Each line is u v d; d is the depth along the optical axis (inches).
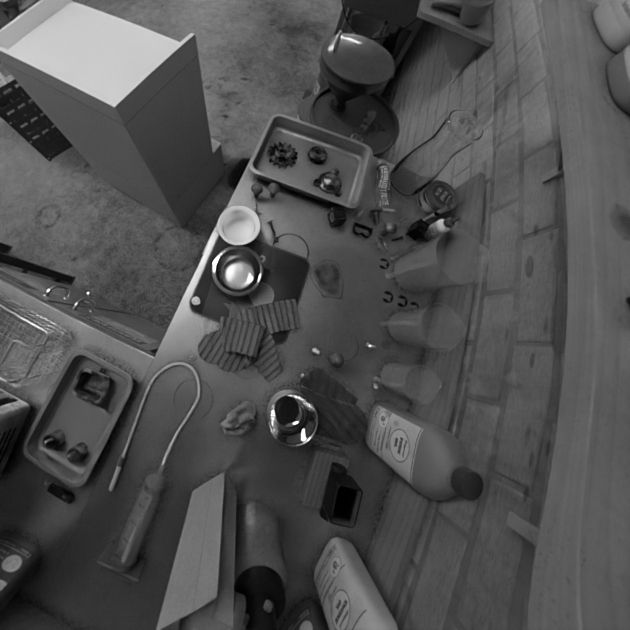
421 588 12.93
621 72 7.92
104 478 17.89
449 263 22.48
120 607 15.42
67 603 15.27
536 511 9.91
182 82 33.28
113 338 20.73
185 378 20.12
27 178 63.01
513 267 16.97
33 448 17.59
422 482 12.62
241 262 22.62
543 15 10.67
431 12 28.87
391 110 36.40
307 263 22.91
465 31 28.48
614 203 6.69
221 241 23.18
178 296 56.29
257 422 19.43
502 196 20.25
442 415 16.74
